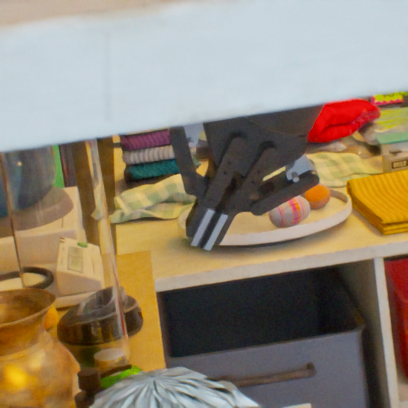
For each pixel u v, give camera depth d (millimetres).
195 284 2427
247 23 153
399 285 2838
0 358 1241
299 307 3178
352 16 154
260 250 2508
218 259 2487
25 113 154
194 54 154
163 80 154
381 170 3040
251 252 2503
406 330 2583
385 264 2824
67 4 171
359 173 2982
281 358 2551
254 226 2567
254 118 870
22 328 1239
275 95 156
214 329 3175
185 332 3172
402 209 2547
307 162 928
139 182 3151
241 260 2458
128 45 153
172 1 153
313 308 3180
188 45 153
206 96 155
